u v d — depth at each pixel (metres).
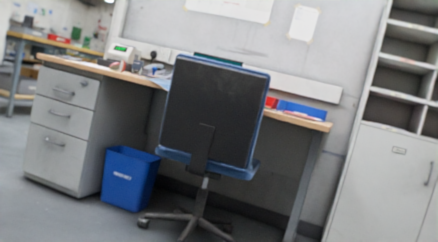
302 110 2.310
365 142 1.953
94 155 2.122
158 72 2.484
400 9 2.180
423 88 2.023
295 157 2.311
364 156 1.958
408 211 1.899
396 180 1.913
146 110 2.556
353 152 1.974
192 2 2.598
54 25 13.223
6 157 2.502
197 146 1.665
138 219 1.948
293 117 1.665
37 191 2.072
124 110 2.296
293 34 2.399
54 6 12.957
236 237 2.138
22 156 2.616
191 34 2.611
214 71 1.617
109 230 1.830
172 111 1.686
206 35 2.578
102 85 2.020
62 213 1.879
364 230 1.970
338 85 2.331
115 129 2.257
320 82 2.364
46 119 2.109
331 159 2.362
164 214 1.958
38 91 2.119
